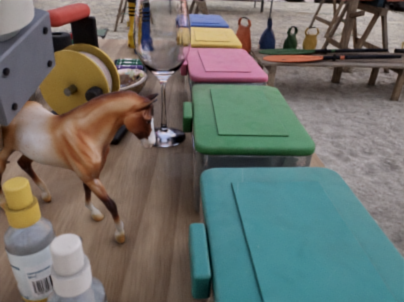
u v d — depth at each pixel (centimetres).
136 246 35.5
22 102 29.9
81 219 38.7
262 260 22.1
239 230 24.6
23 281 26.7
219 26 96.9
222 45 76.3
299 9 811.3
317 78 342.5
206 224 25.3
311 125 244.5
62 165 32.9
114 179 45.7
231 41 79.2
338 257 22.6
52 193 42.6
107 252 34.6
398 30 611.8
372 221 26.1
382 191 177.3
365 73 365.2
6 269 32.3
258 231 24.4
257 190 28.7
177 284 31.6
